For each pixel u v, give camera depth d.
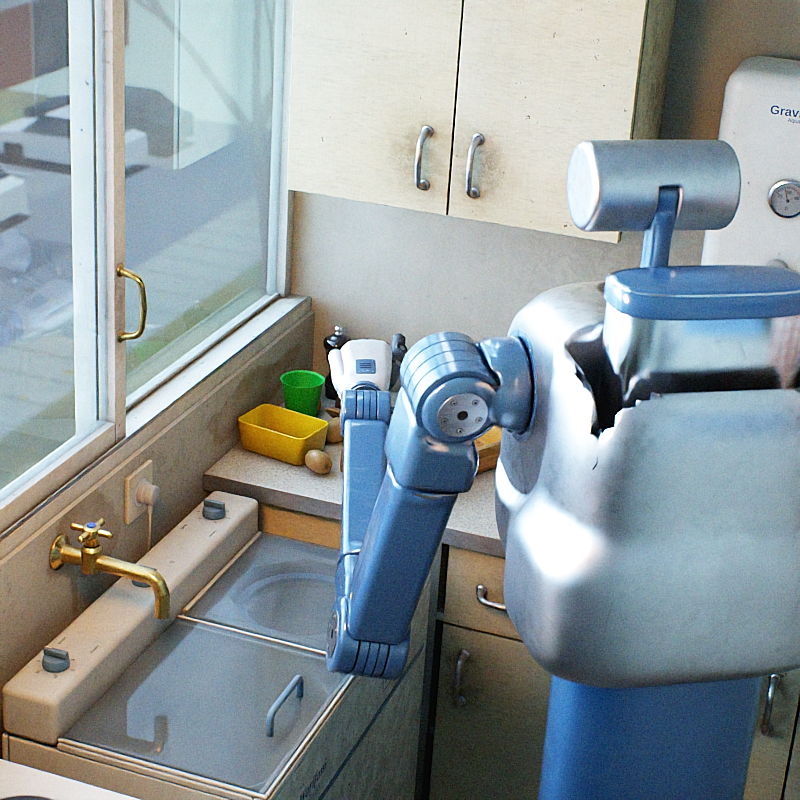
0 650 2.424
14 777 2.172
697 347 1.943
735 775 2.208
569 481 1.980
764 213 2.818
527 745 2.992
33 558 2.466
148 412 2.821
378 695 2.702
